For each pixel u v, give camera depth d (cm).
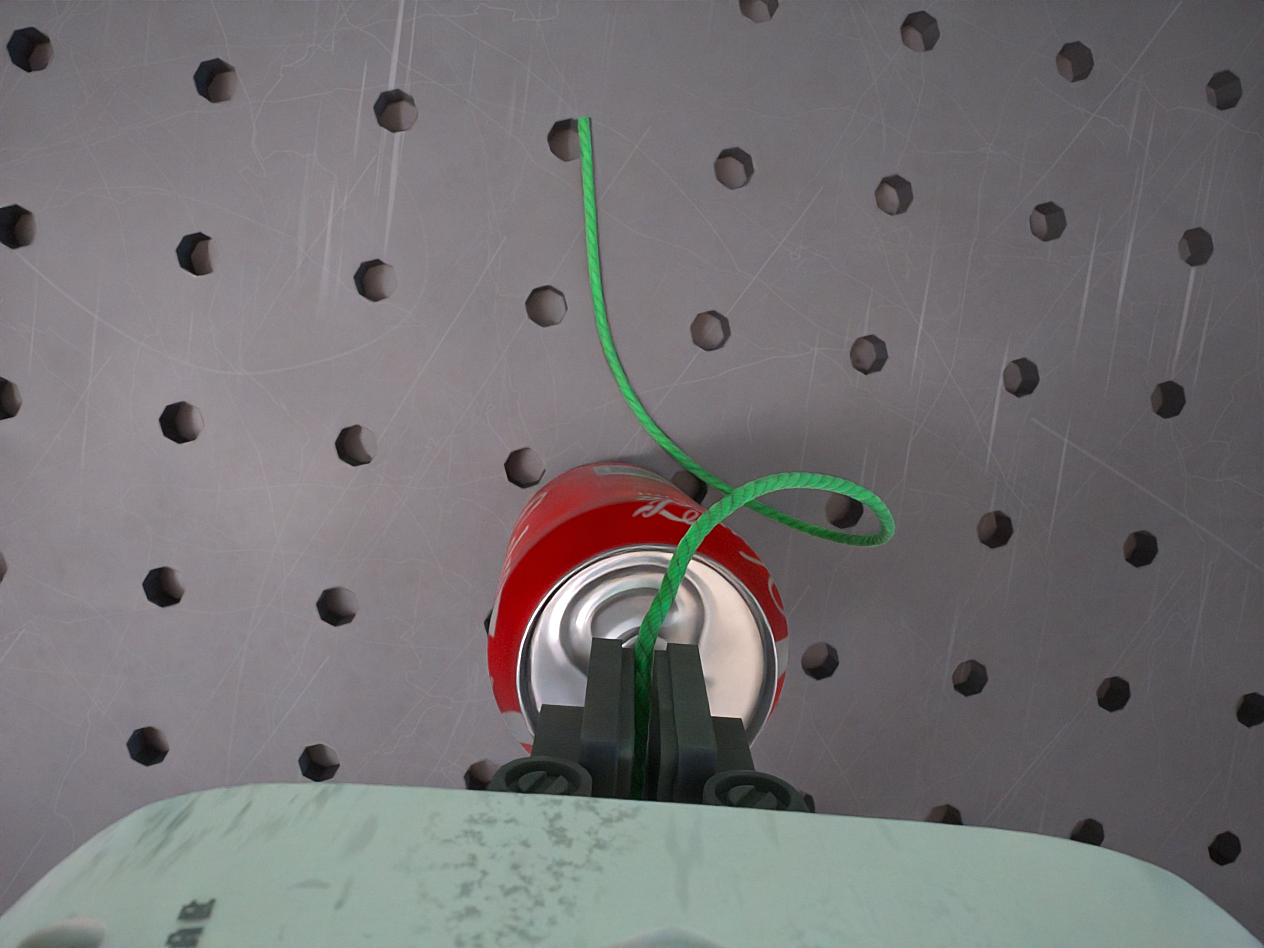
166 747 30.2
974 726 31.5
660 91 28.6
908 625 30.9
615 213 28.8
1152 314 30.7
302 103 27.6
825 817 8.4
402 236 28.3
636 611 18.0
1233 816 32.7
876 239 29.6
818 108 29.1
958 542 30.8
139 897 6.7
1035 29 29.5
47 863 29.0
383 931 6.5
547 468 29.3
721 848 7.7
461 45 27.9
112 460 28.1
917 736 31.3
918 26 30.1
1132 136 30.1
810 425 30.0
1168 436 31.2
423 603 29.3
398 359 28.6
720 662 18.2
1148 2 29.8
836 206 29.4
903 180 29.7
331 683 29.3
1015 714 31.6
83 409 27.8
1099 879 7.8
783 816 8.3
